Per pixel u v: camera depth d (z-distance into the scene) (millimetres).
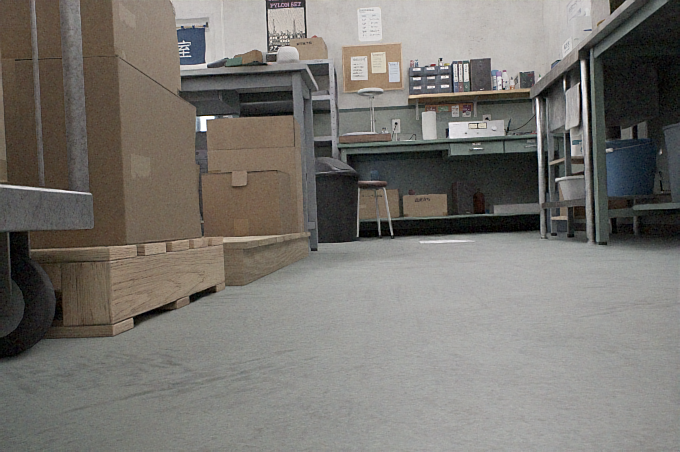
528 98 5666
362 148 5104
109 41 991
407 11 5721
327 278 1627
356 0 5749
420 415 461
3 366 700
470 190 5347
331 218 4372
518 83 5467
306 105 3247
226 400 523
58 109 938
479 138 4999
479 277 1484
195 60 5915
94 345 805
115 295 874
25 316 739
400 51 5710
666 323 791
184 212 1248
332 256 2675
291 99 3267
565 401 481
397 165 5750
